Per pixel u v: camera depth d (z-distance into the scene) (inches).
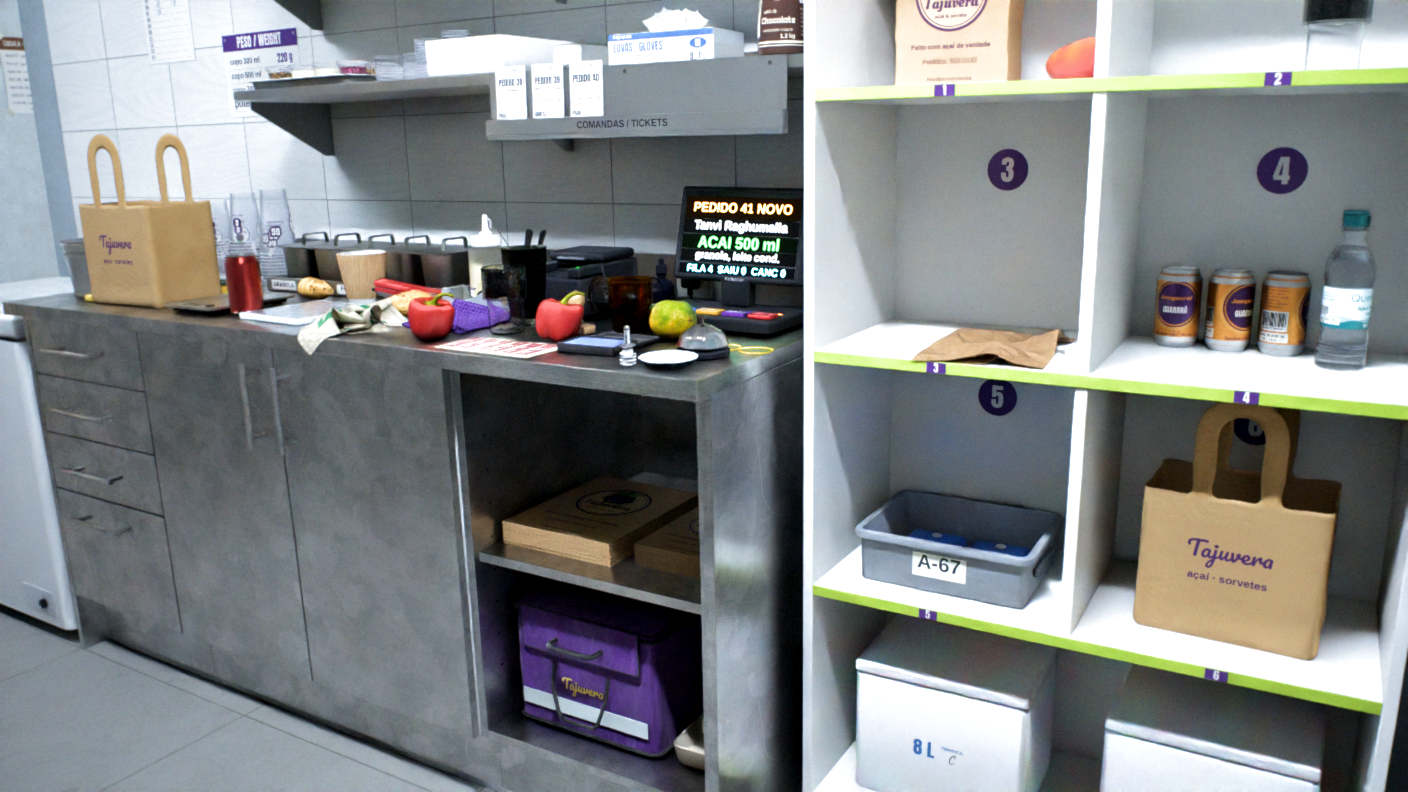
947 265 74.25
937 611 65.26
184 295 90.67
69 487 99.25
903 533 76.88
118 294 91.02
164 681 98.15
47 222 171.16
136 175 121.18
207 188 114.99
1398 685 52.87
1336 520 60.44
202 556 90.01
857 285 70.70
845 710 77.27
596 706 74.65
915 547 67.26
